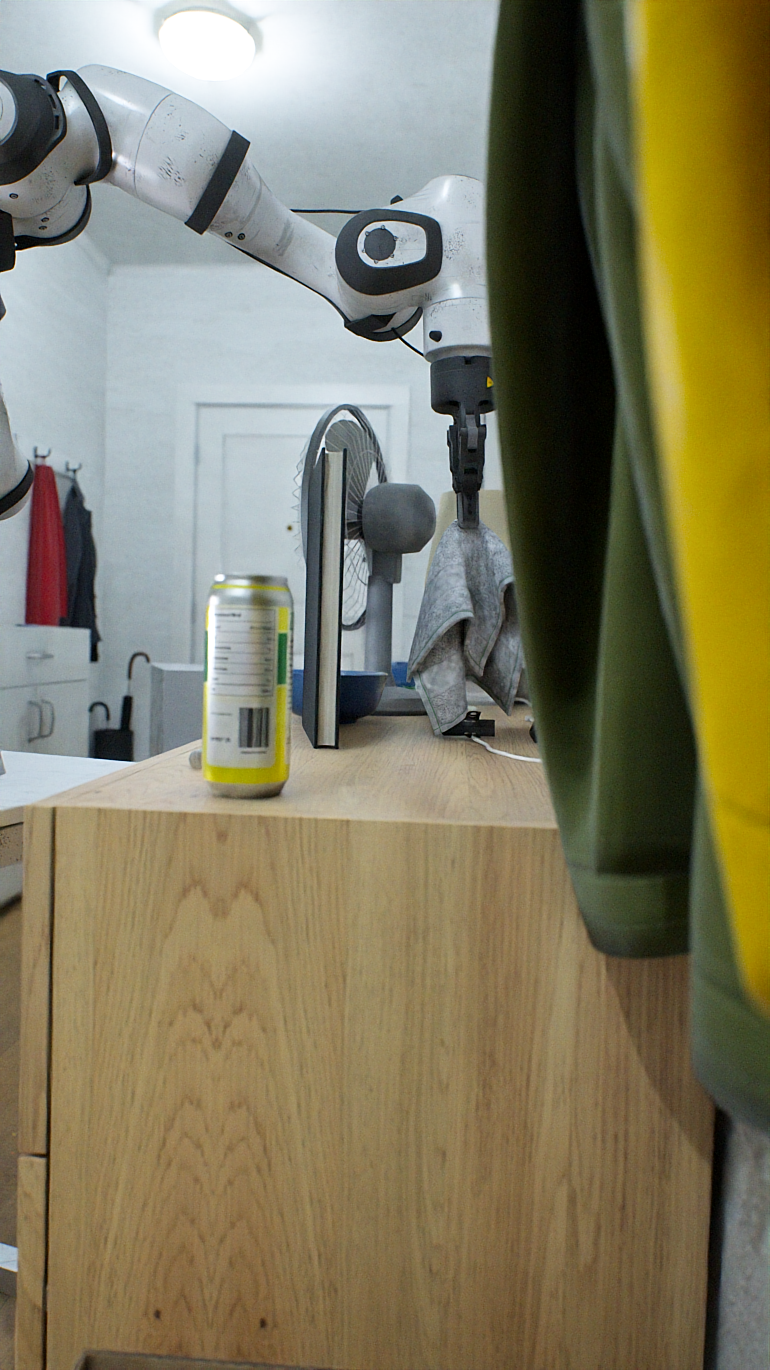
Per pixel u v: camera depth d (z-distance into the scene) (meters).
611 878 0.470
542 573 0.473
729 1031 0.324
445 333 0.962
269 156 3.591
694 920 0.340
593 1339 0.557
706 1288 0.593
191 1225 0.573
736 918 0.233
